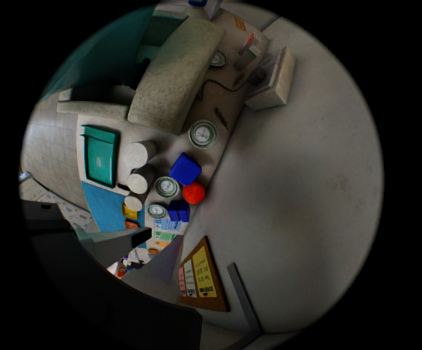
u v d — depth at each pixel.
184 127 0.257
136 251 0.546
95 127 0.166
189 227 0.453
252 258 0.117
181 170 0.242
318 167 0.065
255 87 0.131
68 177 0.707
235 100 0.239
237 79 0.194
